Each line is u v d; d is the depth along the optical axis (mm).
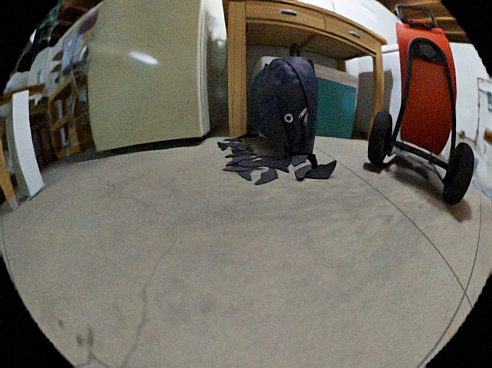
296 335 75
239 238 191
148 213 226
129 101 487
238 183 328
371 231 177
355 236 176
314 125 452
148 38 361
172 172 383
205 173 375
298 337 73
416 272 84
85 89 824
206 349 62
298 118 437
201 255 163
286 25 499
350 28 454
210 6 439
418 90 213
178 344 61
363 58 807
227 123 1281
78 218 173
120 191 286
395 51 452
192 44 419
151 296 101
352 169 398
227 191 299
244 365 50
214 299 113
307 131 456
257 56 1019
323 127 839
